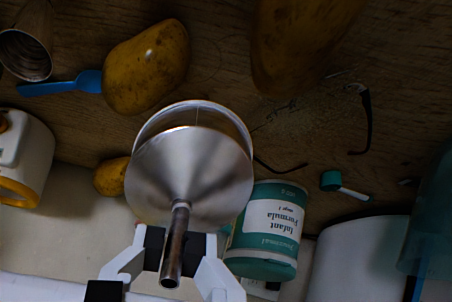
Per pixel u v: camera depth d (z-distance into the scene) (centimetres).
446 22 13.8
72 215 52.1
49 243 52.3
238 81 21.4
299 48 11.7
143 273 53.7
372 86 17.3
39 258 52.5
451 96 16.9
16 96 31.7
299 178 33.7
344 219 38.2
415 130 19.7
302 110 22.0
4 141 32.9
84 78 25.9
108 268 10.0
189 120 10.3
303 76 13.5
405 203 29.5
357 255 34.5
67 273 53.0
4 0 18.1
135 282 53.8
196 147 10.4
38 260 52.5
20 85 28.9
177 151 10.8
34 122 34.6
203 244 10.3
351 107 19.6
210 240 10.4
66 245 52.5
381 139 21.6
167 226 15.0
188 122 10.2
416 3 13.2
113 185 41.7
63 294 8.6
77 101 30.7
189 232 10.8
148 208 14.1
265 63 13.7
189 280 54.3
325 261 41.0
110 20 18.5
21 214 51.6
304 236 54.8
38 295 8.7
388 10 13.5
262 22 12.0
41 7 14.6
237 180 11.1
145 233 11.2
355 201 33.6
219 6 15.3
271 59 13.1
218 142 10.0
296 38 11.4
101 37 20.5
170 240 10.9
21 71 18.1
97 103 30.3
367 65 16.1
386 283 30.5
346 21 10.6
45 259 52.6
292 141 26.9
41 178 39.1
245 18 15.6
